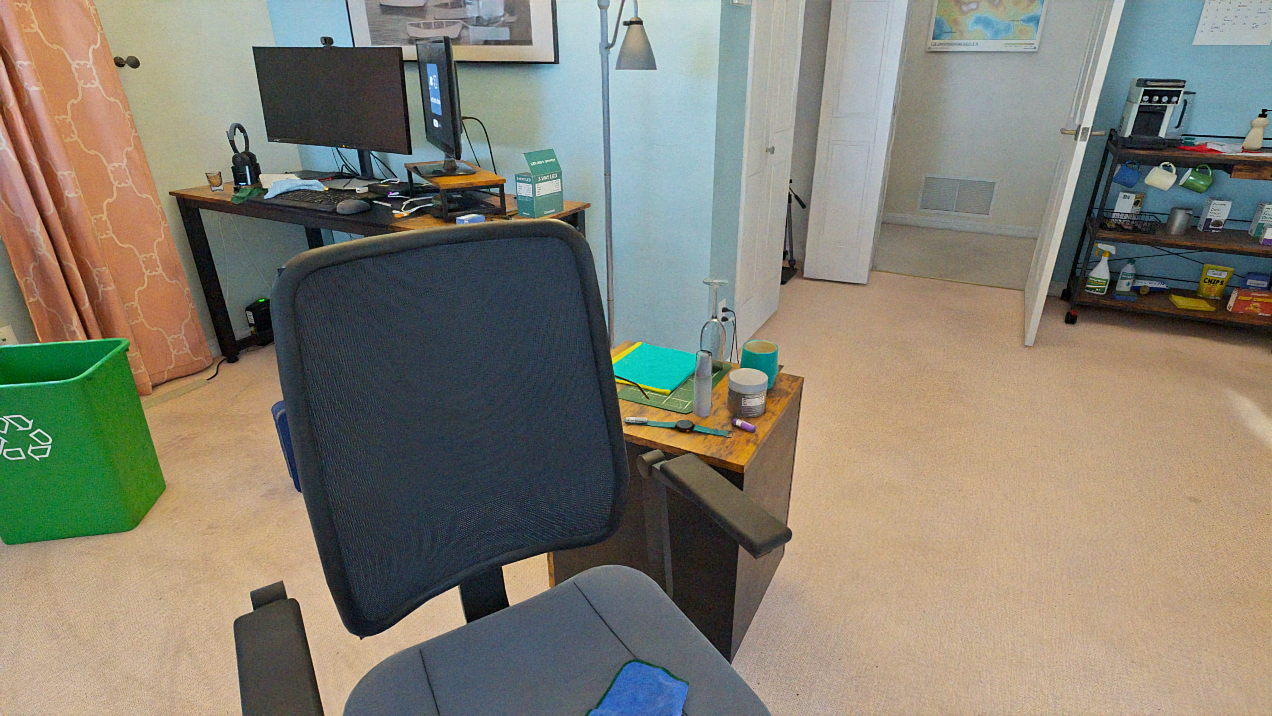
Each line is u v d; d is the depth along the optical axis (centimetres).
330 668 150.3
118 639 157.5
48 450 176.9
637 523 139.7
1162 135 312.4
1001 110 478.9
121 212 250.8
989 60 471.1
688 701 89.3
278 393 270.4
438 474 91.6
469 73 258.9
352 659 152.5
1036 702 143.1
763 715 87.3
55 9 222.1
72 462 179.7
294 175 269.3
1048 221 330.7
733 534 88.0
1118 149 307.8
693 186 234.1
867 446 235.6
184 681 147.1
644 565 143.5
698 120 224.4
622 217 251.8
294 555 183.8
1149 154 303.6
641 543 141.4
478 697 91.2
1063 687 146.5
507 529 100.7
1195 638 158.8
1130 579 176.6
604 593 106.5
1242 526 196.5
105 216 247.3
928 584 174.7
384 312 83.9
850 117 363.1
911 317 350.3
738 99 236.0
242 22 285.8
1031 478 218.3
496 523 98.7
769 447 136.6
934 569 179.7
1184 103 303.5
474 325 91.3
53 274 231.1
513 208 239.3
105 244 248.8
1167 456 230.4
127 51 251.3
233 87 287.7
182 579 175.4
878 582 175.2
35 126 221.9
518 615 103.0
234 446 234.2
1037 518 199.5
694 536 133.7
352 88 256.8
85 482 183.0
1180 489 213.0
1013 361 300.8
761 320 332.2
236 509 202.1
